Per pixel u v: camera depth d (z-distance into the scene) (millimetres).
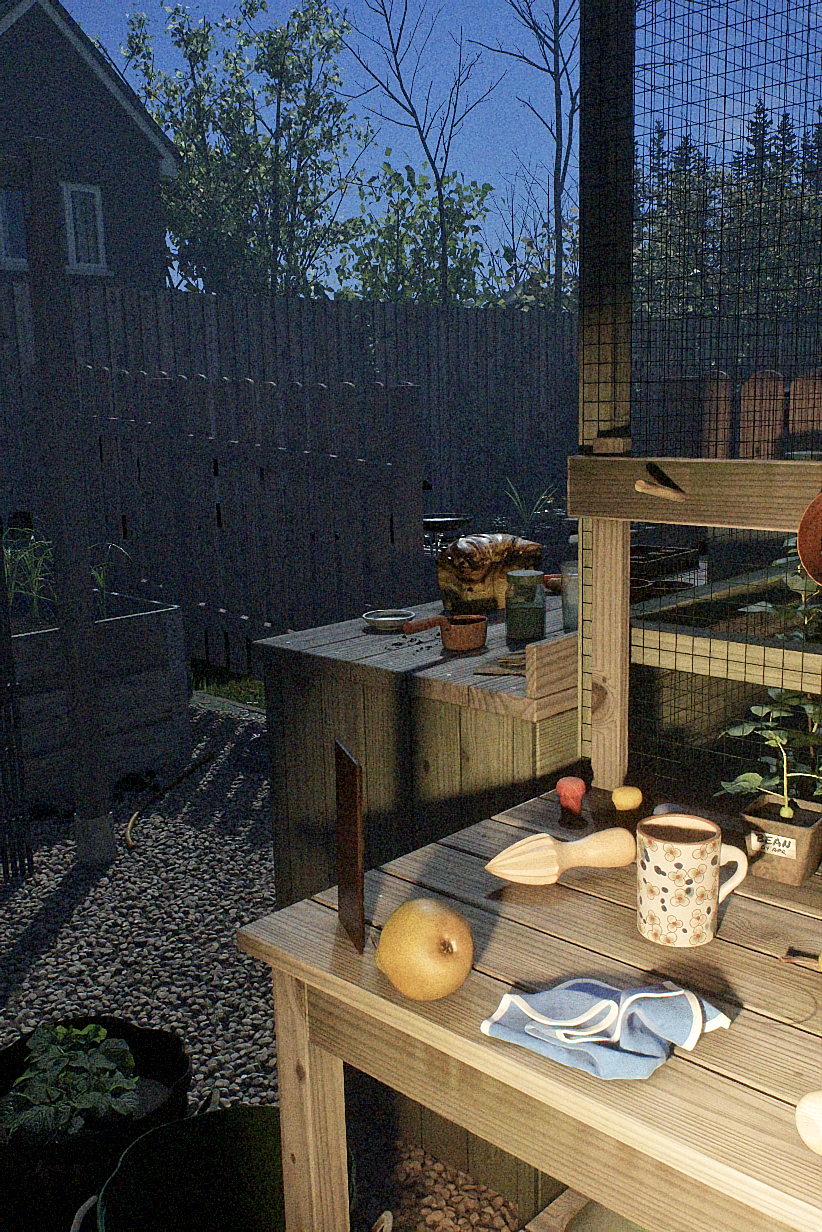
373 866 1864
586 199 1306
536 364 8314
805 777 1375
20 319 5418
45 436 2980
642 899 997
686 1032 819
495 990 920
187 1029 2347
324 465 4083
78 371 5666
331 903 1085
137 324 5888
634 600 1821
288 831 2010
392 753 1789
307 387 6754
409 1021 891
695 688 1879
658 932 987
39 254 2858
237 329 6339
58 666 3662
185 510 4779
